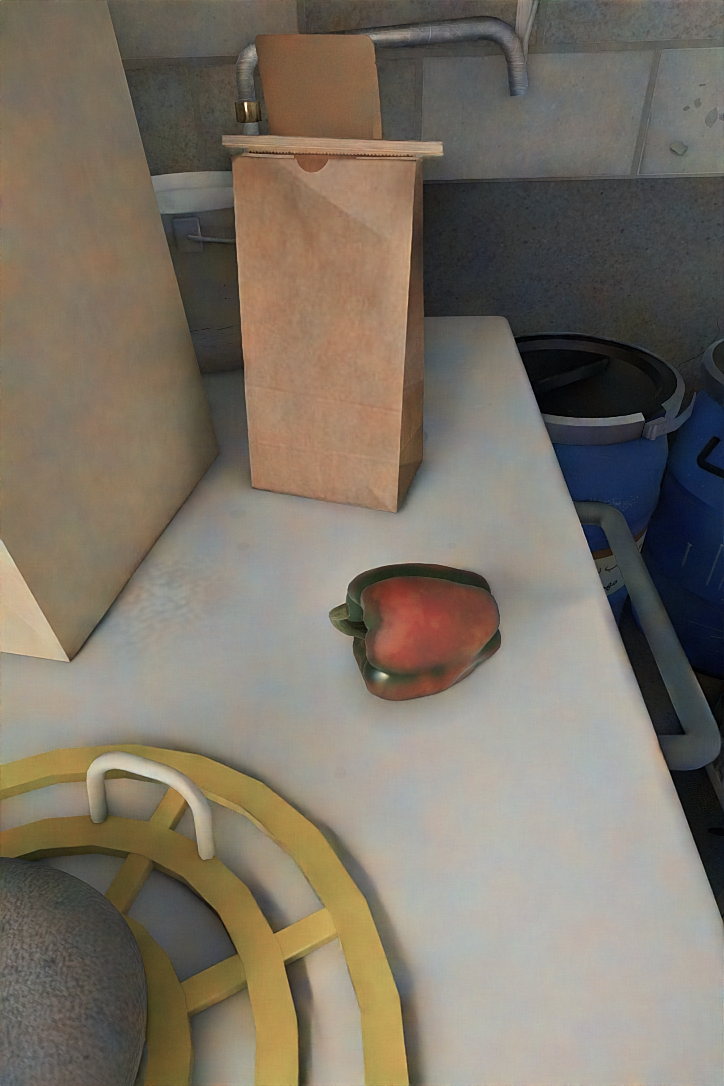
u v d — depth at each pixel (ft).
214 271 2.246
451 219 4.324
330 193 1.437
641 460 3.848
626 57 3.772
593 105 3.917
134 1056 0.739
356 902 0.984
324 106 1.853
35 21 1.228
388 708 1.286
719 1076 0.835
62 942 0.784
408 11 3.688
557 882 1.024
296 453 1.784
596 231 4.330
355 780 1.169
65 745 1.243
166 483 1.747
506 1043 0.868
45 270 1.287
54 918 0.809
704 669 4.799
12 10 1.177
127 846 1.061
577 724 1.245
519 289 4.576
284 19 3.733
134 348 1.577
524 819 1.104
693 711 1.346
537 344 4.481
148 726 1.270
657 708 4.660
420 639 1.159
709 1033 0.869
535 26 3.703
